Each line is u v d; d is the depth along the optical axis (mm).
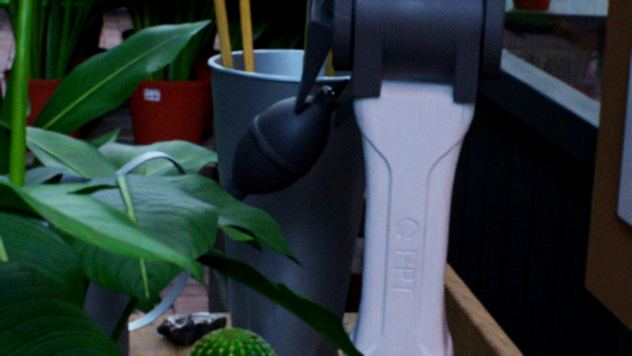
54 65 4532
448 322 1199
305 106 1113
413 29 792
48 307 576
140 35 2045
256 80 1254
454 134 818
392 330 871
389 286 860
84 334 581
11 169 770
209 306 2862
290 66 1391
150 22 4555
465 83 802
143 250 435
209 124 5055
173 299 1375
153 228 708
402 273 856
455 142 821
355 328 911
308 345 1330
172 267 682
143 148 2123
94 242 426
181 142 2158
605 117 904
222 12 1263
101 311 1280
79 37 4965
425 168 827
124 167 1332
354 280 1660
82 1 4522
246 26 1358
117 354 585
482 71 805
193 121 4580
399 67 810
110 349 584
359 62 803
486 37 790
